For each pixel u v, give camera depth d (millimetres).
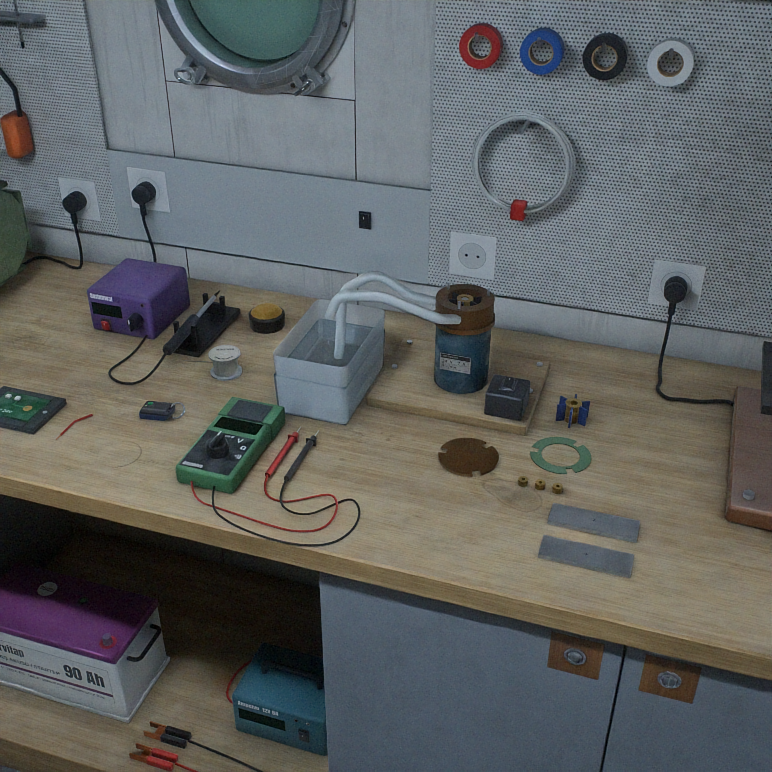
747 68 1422
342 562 1294
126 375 1655
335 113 1677
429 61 1577
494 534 1324
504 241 1690
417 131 1647
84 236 1995
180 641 2182
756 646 1160
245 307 1855
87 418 1550
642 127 1514
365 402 1589
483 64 1511
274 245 1846
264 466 1448
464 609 1297
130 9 1698
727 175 1511
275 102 1702
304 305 1862
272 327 1768
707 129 1485
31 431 1510
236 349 1653
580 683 1300
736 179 1510
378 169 1706
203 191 1834
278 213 1806
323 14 1557
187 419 1548
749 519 1328
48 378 1647
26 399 1570
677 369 1674
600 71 1461
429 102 1613
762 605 1215
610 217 1606
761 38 1396
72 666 1959
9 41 1797
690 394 1609
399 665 1398
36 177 1942
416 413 1555
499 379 1536
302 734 1899
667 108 1487
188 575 2355
